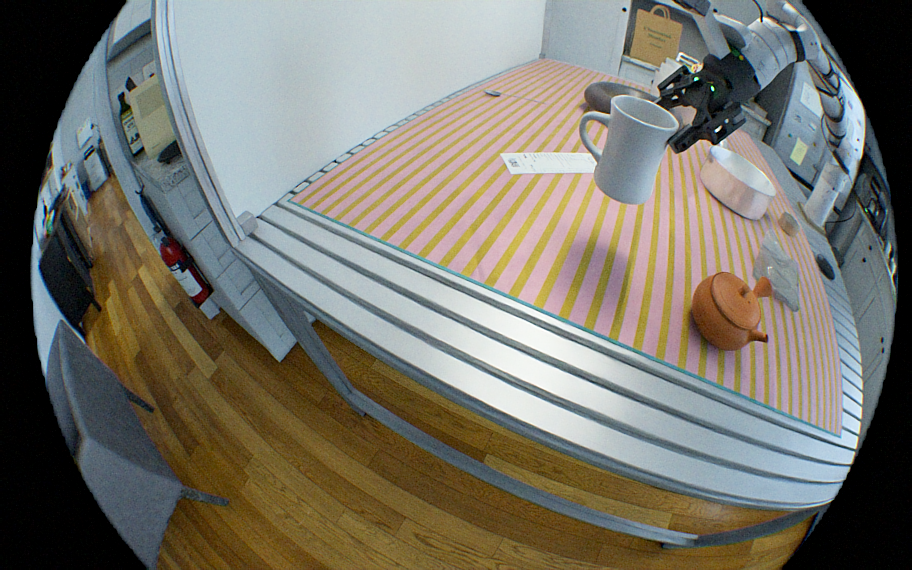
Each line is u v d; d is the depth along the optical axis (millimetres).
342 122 570
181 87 240
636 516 794
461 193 516
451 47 755
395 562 719
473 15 759
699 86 276
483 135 666
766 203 482
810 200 555
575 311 367
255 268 420
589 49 1598
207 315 1268
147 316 1257
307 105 476
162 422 893
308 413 1053
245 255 422
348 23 450
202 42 245
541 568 706
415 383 1165
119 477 292
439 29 674
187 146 291
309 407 1070
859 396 194
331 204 497
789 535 416
